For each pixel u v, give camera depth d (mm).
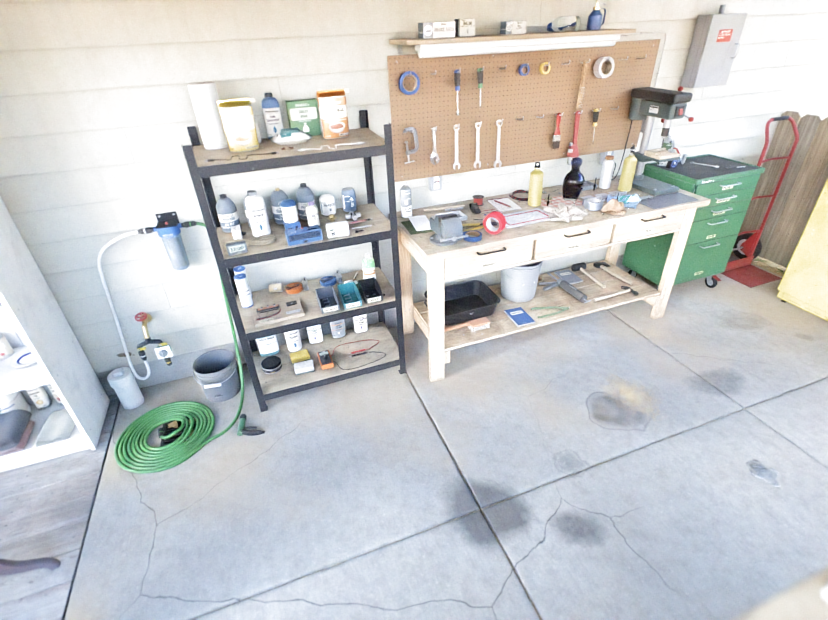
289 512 2080
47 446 2320
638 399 2613
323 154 2045
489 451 2335
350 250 2863
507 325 2890
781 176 3527
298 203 2465
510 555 1880
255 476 2253
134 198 2296
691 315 3315
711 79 3052
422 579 1811
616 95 2919
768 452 2273
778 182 3557
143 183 2272
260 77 2223
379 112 2511
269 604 1752
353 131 2403
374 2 2245
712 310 3361
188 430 2483
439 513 2051
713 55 2963
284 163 2005
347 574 1837
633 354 2959
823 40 3391
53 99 1995
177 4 1986
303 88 2319
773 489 2097
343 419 2558
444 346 2726
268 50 2186
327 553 1913
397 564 1865
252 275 2713
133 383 2645
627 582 1776
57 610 1754
